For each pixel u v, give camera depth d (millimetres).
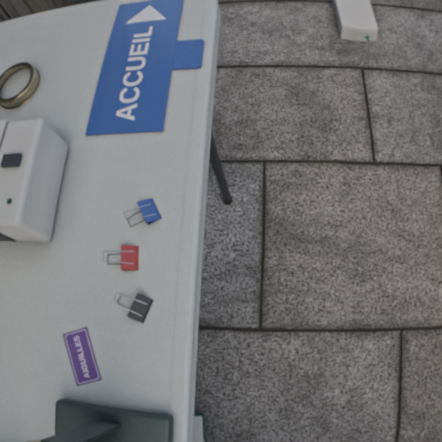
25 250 517
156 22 613
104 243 507
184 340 460
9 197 443
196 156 530
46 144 488
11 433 440
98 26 634
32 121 473
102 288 489
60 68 613
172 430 417
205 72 572
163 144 542
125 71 586
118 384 450
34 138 465
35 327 482
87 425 382
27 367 467
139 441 406
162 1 629
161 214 511
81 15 651
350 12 1417
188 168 526
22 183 447
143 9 628
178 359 453
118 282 489
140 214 514
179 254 492
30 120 475
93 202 527
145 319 471
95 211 522
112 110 565
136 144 547
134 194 523
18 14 952
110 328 473
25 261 512
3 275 510
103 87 581
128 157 542
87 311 482
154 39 601
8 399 455
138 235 505
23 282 503
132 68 586
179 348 457
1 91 617
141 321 470
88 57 612
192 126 545
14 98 580
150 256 495
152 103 560
